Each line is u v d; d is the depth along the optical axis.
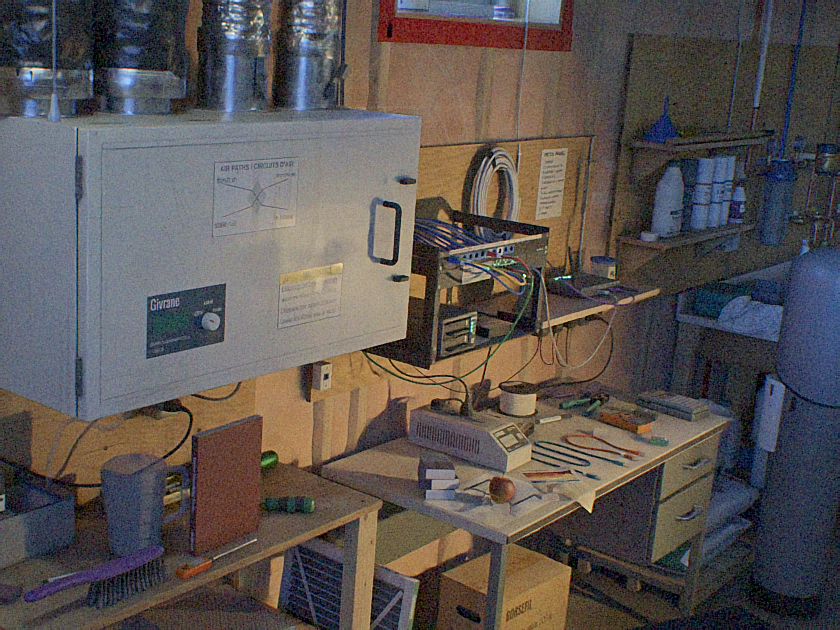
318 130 2.063
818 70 5.150
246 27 2.128
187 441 2.640
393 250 2.249
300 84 2.296
